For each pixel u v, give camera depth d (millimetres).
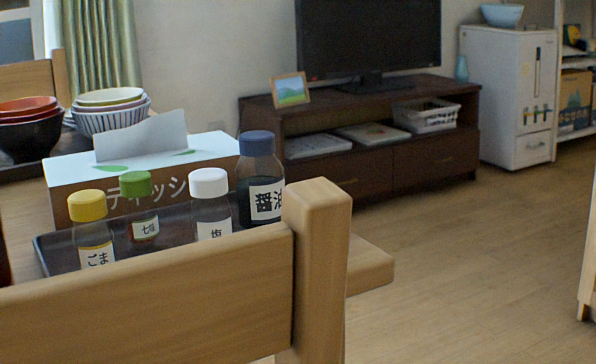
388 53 2783
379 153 2670
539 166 3207
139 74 2423
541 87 3050
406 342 1743
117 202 695
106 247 533
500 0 3357
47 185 681
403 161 2748
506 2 3334
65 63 1348
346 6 2614
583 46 3341
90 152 780
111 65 2376
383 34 2744
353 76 2726
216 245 357
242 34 2675
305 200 371
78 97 965
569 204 2675
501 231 2441
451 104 2978
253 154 614
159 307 348
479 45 3125
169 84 2576
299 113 2427
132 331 344
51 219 707
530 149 3125
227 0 2600
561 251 2233
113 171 698
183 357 370
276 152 2492
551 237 2357
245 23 2668
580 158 3315
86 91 2310
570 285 1983
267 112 2497
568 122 3321
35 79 1326
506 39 2949
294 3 2520
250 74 2745
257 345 398
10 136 854
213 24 2599
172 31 2520
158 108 2580
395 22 2758
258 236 369
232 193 714
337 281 398
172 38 2529
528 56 2945
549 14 3589
